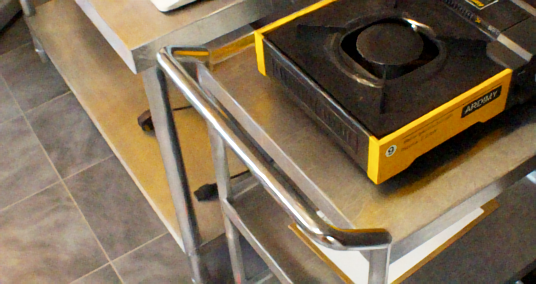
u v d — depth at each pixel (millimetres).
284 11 2030
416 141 889
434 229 868
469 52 952
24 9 2276
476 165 933
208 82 1077
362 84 929
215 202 1716
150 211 1967
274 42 995
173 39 1205
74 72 2083
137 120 1879
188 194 1507
